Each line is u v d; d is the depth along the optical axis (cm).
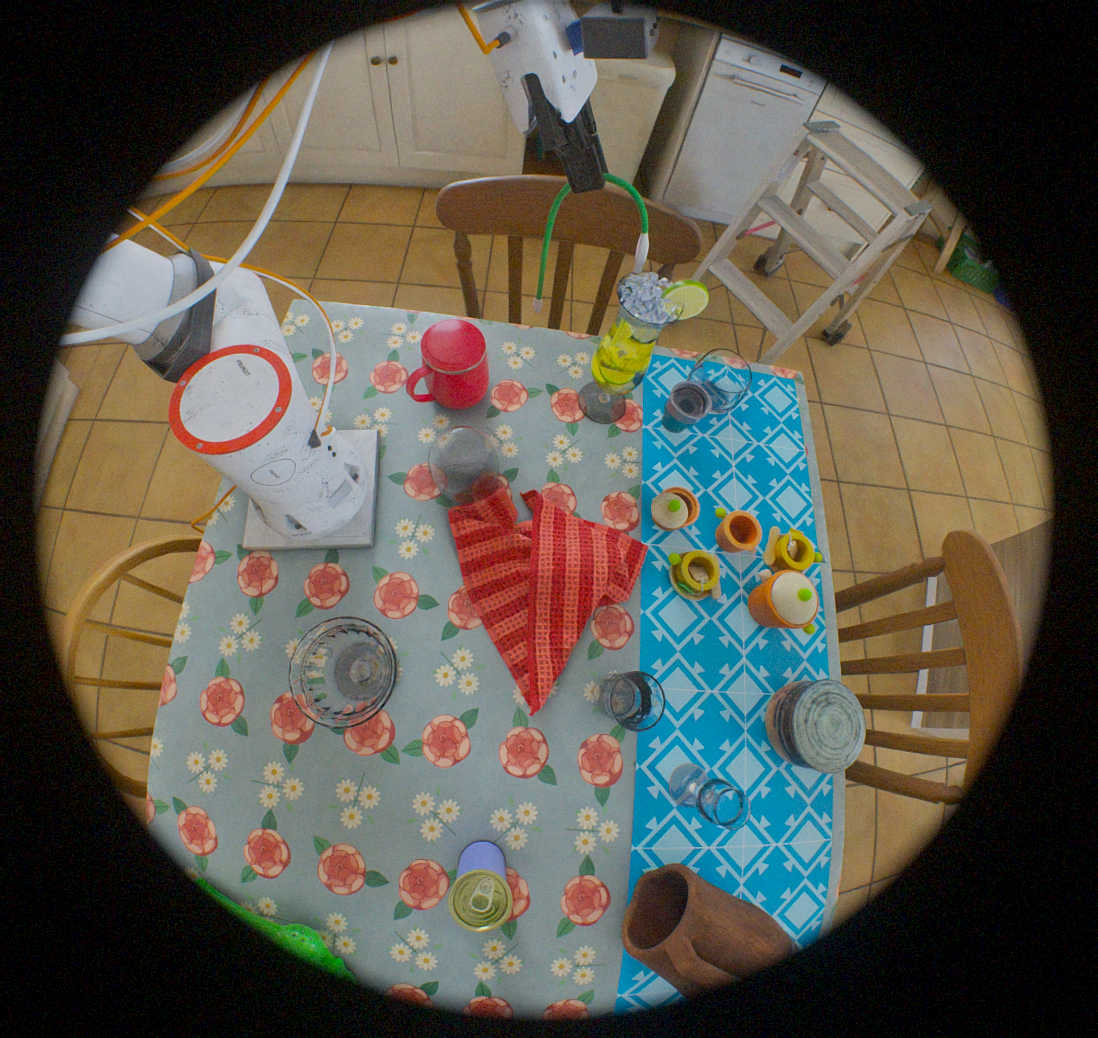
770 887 47.5
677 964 32.3
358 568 55.9
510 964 42.4
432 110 153.3
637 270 45.6
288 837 44.6
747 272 192.4
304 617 53.1
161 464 133.6
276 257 167.7
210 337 38.8
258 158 166.7
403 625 54.2
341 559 56.1
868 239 130.6
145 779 102.1
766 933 36.7
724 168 169.6
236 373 38.2
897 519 156.5
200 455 36.4
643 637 56.8
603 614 57.3
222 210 175.4
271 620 52.5
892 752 126.7
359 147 166.9
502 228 76.2
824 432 165.9
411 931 42.6
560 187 70.7
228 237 169.7
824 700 47.5
